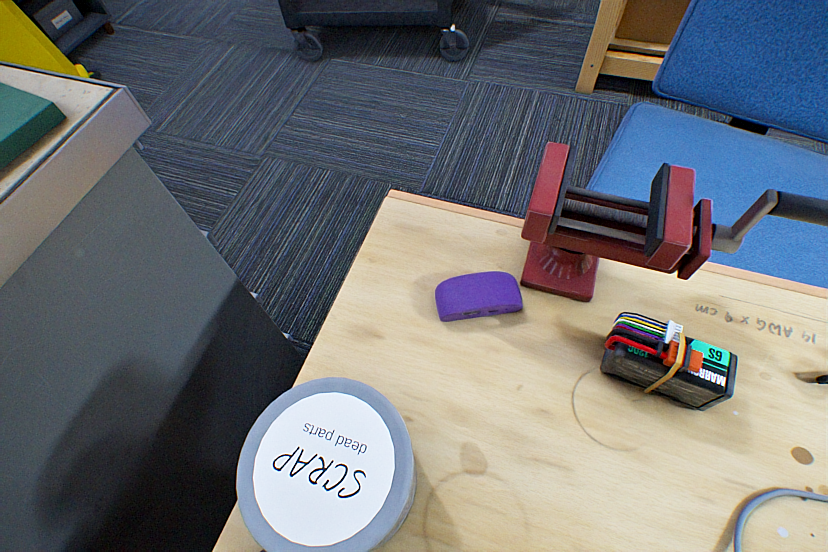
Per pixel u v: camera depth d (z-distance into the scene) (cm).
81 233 29.4
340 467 23.4
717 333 33.6
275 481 23.2
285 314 122.3
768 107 79.7
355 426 24.4
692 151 80.4
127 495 40.2
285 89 173.3
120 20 207.7
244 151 156.9
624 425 30.7
